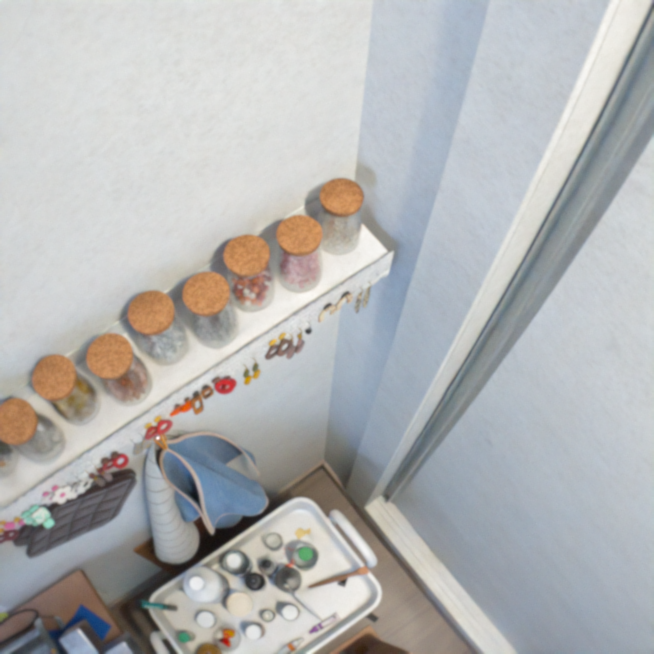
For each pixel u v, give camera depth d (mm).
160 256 650
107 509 1065
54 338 635
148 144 512
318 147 678
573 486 878
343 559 1432
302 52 539
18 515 652
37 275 544
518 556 1243
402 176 684
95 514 1057
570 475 869
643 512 746
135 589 1902
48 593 1279
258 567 1419
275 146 628
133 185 540
